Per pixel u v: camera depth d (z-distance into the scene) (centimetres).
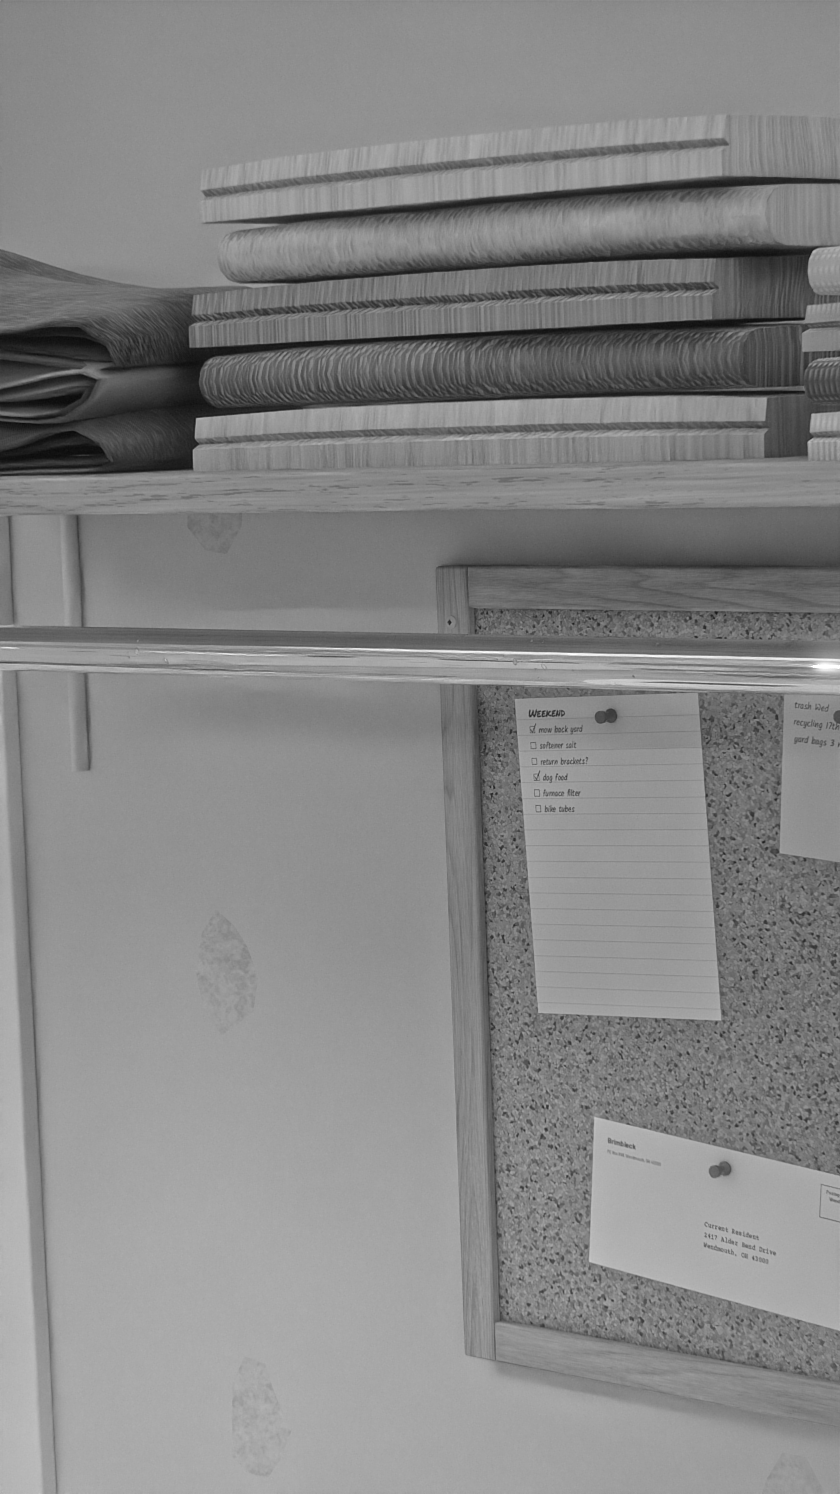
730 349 161.6
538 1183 204.7
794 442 162.7
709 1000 195.1
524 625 201.1
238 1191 222.5
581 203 167.0
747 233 160.6
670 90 192.1
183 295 191.7
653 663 165.1
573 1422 206.3
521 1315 206.5
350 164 176.1
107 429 185.7
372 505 166.4
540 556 201.3
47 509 180.9
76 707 226.5
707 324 174.4
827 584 186.5
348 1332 217.5
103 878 227.7
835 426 150.4
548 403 168.5
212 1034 222.6
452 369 172.5
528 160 168.3
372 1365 216.5
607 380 166.8
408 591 208.1
